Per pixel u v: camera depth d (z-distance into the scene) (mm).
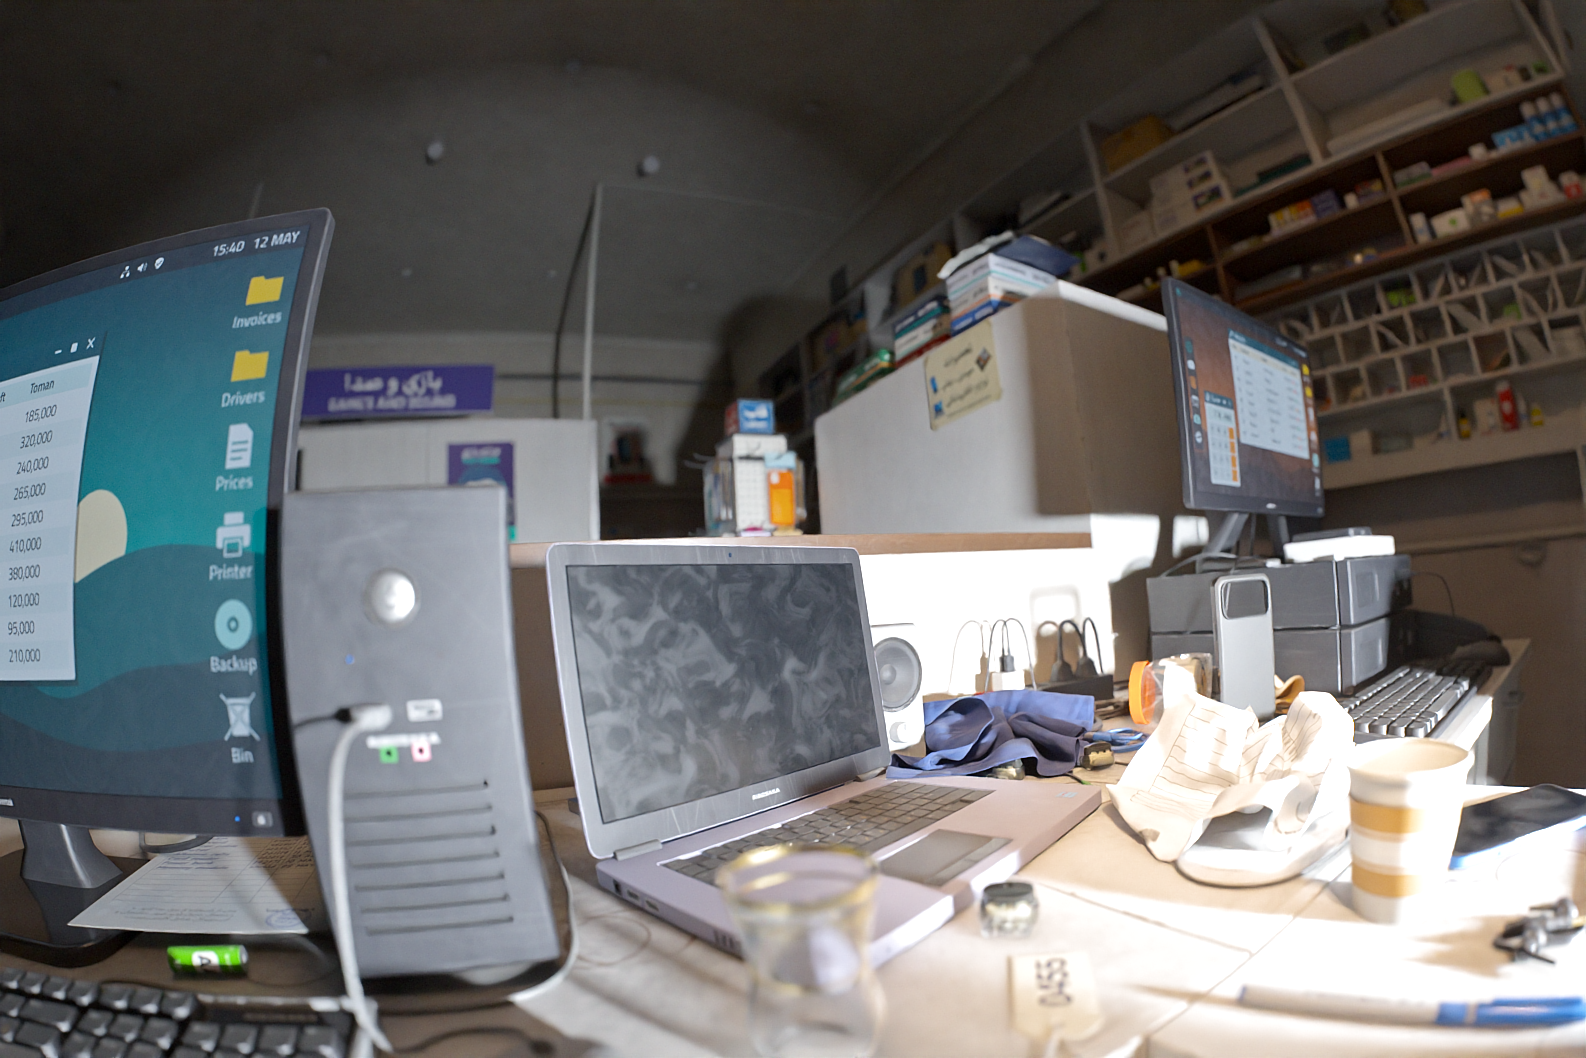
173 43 1337
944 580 958
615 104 3209
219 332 255
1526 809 277
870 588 897
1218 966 246
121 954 172
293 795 260
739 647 530
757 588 556
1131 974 257
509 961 262
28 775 169
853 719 613
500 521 282
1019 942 305
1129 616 1185
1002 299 1374
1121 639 1170
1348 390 2002
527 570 682
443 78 2569
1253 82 1838
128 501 225
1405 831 230
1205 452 870
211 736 241
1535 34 899
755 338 6727
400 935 237
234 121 2107
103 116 1393
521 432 3677
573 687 417
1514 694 795
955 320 1465
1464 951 190
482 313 5530
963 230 3407
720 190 4339
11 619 173
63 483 200
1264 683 695
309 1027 168
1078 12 2711
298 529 231
